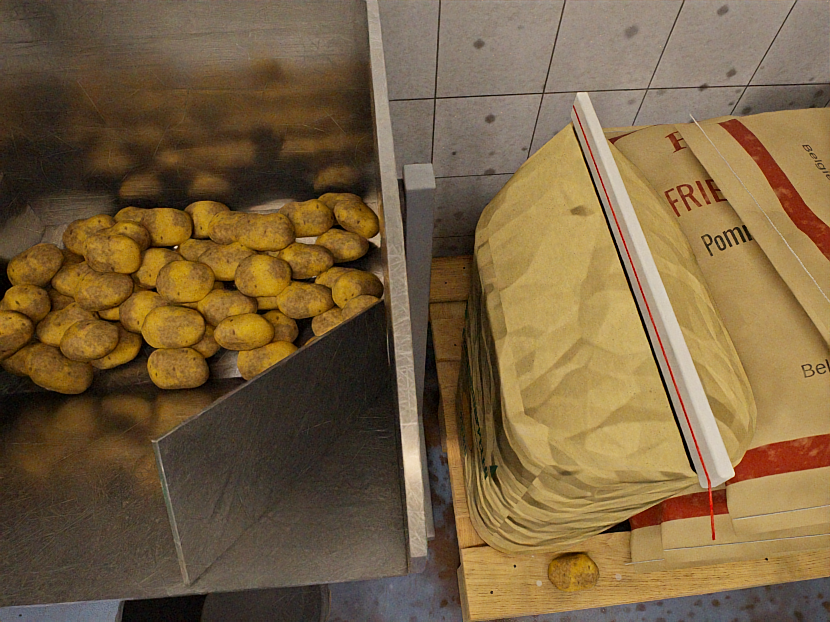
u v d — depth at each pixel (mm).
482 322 710
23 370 766
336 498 520
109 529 490
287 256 826
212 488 440
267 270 786
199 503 427
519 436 573
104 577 434
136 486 553
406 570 428
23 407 742
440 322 1296
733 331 695
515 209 678
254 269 785
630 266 562
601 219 606
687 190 797
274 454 514
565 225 628
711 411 459
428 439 1299
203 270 789
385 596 1127
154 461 597
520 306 623
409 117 1041
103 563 449
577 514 682
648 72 1000
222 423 446
